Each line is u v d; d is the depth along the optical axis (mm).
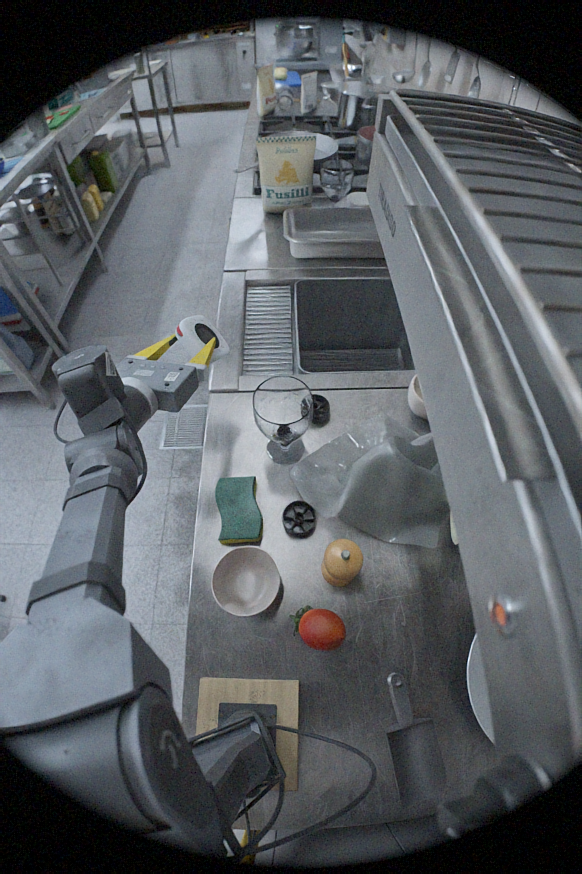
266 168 966
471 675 470
